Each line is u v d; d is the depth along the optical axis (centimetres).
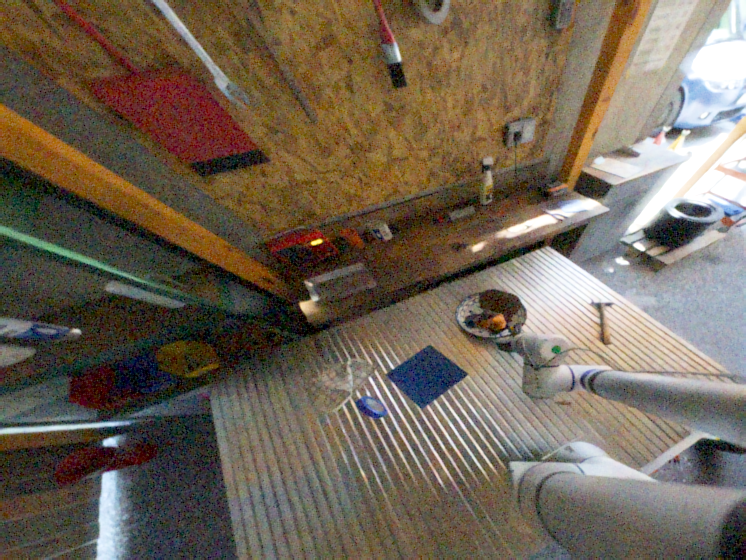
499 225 114.4
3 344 69.7
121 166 62.7
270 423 73.6
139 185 67.2
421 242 108.9
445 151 97.4
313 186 86.3
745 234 235.0
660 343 85.4
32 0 41.1
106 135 57.5
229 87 56.6
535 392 51.8
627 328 88.5
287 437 71.3
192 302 73.0
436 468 66.2
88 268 53.9
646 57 103.1
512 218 117.0
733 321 182.8
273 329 100.9
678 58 111.2
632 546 11.9
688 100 297.2
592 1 77.9
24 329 67.4
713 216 183.1
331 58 62.1
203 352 111.4
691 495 11.6
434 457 67.7
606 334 84.7
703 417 21.4
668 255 202.5
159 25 48.0
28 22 42.4
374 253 105.7
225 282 93.3
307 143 74.9
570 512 20.4
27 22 42.4
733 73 275.0
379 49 64.6
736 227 240.4
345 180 89.5
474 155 104.9
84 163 52.5
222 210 81.3
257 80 59.7
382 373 81.4
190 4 47.6
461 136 95.1
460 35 69.5
